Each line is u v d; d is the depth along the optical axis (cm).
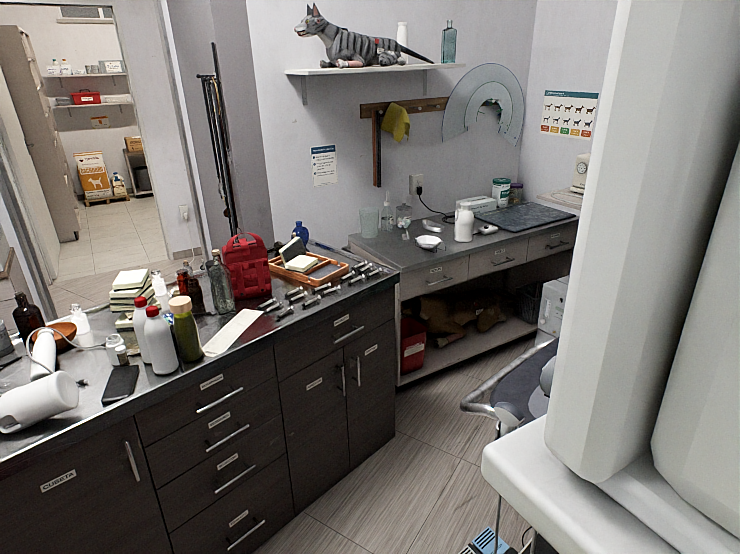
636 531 27.2
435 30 249.7
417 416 245.8
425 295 284.2
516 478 30.9
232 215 230.2
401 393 262.6
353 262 207.8
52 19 568.1
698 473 23.7
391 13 234.2
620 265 22.8
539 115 292.5
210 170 269.8
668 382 24.8
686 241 22.4
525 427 34.8
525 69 289.8
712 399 22.3
